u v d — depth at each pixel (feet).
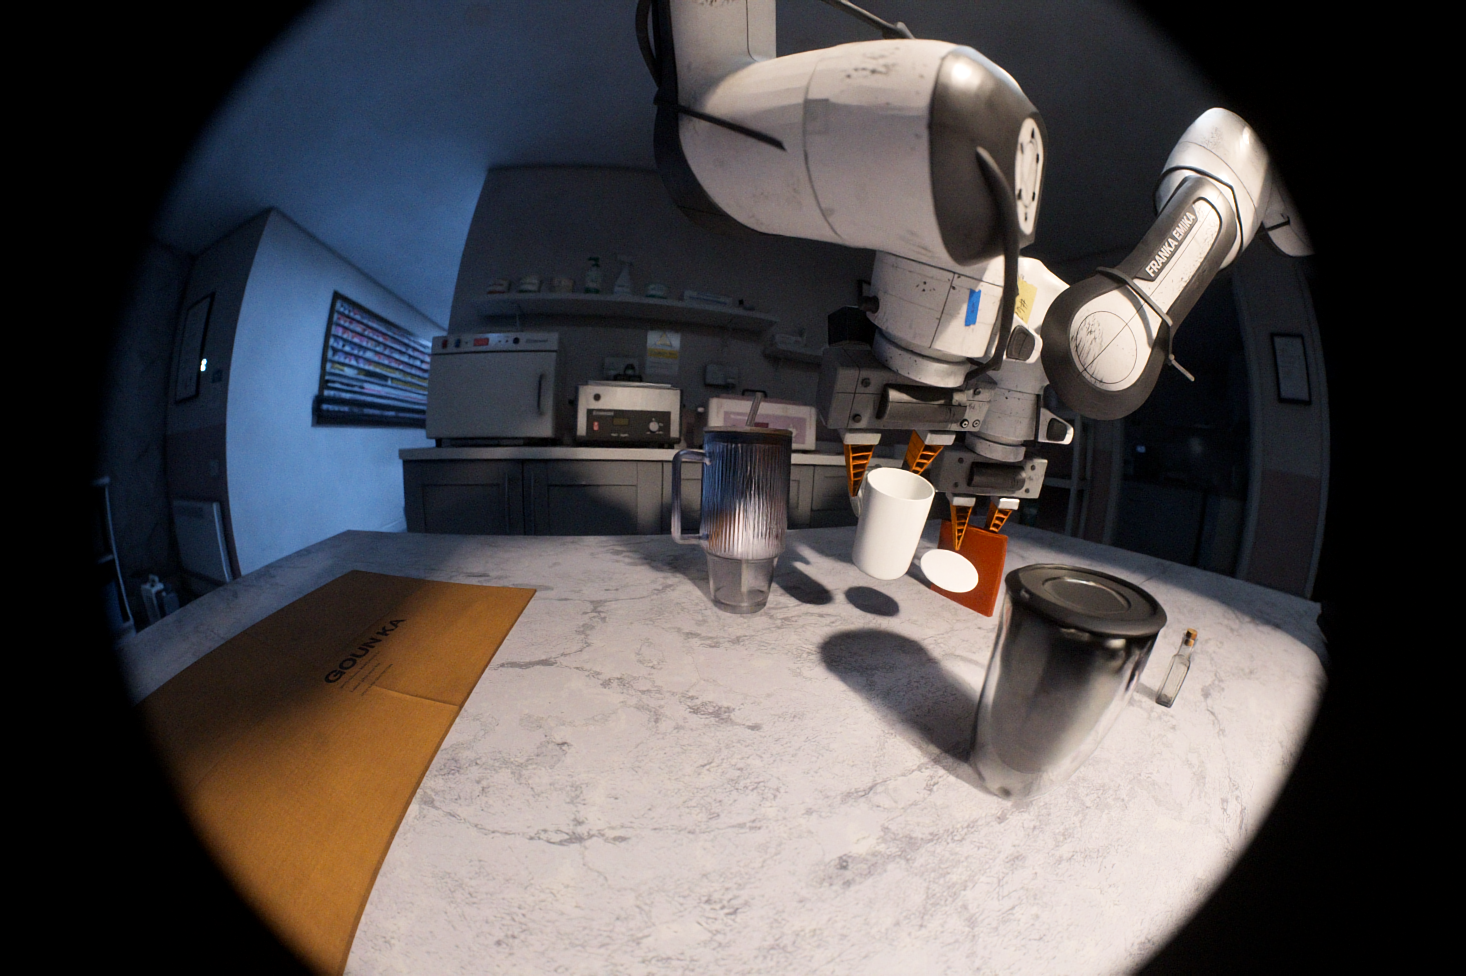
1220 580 0.659
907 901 0.214
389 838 0.184
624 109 2.954
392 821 0.214
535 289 3.826
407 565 1.209
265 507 2.939
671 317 4.719
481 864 0.230
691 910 0.239
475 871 0.214
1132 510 7.574
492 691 0.629
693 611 1.180
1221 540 2.240
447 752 0.415
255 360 2.308
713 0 0.190
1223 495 2.255
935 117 0.167
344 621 0.650
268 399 2.866
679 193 0.455
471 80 1.697
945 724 0.576
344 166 1.852
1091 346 0.456
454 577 1.198
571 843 0.320
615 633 0.989
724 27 0.237
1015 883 0.169
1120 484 4.025
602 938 0.176
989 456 0.968
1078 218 3.016
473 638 0.800
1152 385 0.383
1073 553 1.683
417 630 0.754
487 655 0.741
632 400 3.404
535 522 2.864
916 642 0.943
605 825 0.368
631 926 0.203
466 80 1.661
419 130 2.104
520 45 1.461
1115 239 2.870
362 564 1.091
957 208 0.233
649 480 3.276
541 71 1.971
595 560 1.625
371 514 7.006
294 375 3.547
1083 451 4.774
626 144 3.694
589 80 2.321
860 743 0.567
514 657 0.781
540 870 0.257
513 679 0.692
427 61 1.066
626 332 4.725
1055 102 1.260
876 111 0.198
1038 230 3.903
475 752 0.442
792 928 0.208
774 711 0.686
